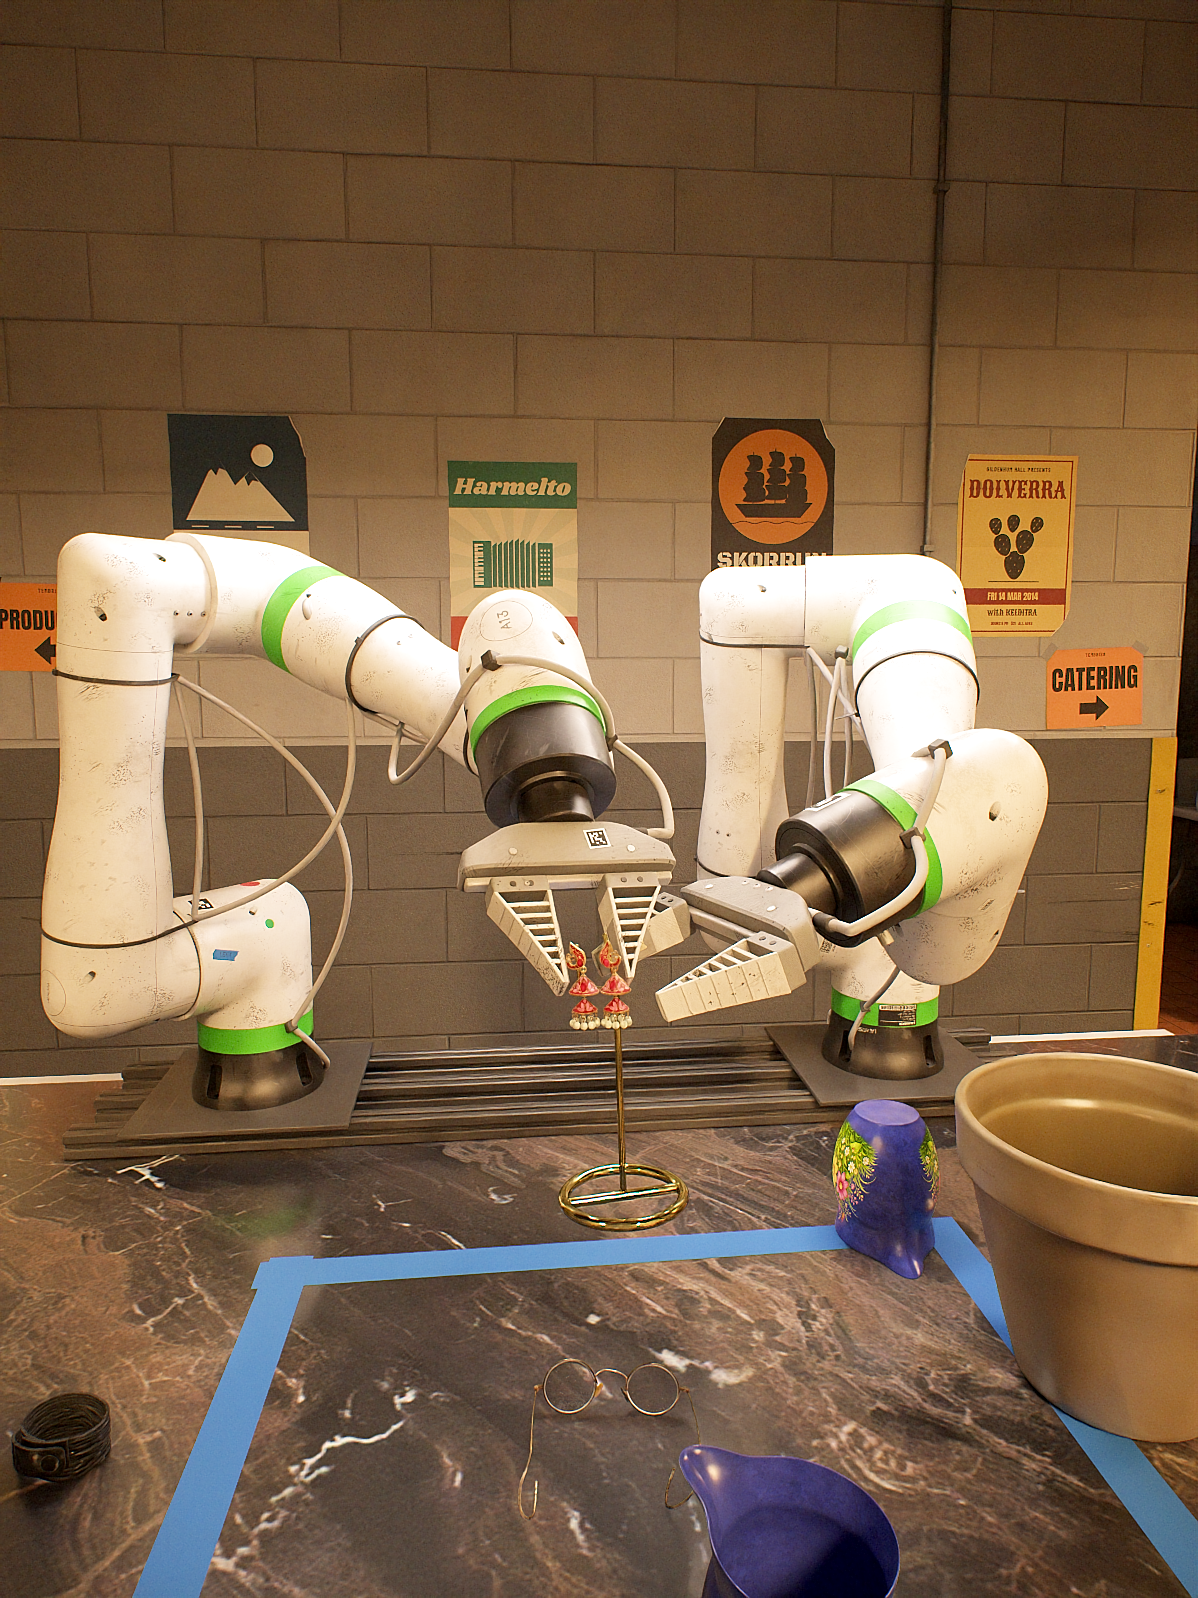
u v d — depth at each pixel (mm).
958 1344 820
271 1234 979
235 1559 624
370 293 2471
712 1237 972
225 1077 1171
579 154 2477
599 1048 1370
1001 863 712
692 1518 653
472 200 2467
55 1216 1012
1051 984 2873
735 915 669
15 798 2538
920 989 1250
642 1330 837
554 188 2481
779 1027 1431
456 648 2594
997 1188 720
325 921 2651
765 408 2596
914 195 2566
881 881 662
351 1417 741
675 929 723
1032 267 2617
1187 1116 832
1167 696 2799
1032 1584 606
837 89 2516
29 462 2444
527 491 2564
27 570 2474
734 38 2478
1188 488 2731
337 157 2426
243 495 2500
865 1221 940
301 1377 783
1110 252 2632
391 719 2603
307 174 2424
